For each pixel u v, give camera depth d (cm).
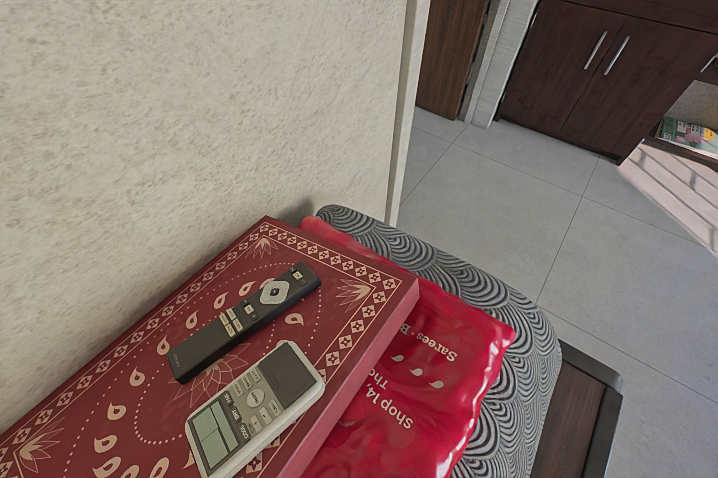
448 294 41.5
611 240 124.9
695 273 116.4
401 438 31.6
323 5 40.7
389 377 36.4
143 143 30.8
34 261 28.0
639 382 95.8
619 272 116.9
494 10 127.9
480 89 151.0
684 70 113.8
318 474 30.5
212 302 40.4
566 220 130.6
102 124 27.3
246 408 28.1
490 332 37.2
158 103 30.2
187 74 31.1
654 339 103.0
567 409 56.2
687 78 114.7
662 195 138.0
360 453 31.1
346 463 31.0
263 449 27.4
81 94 25.2
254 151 43.1
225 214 44.3
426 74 159.2
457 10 132.3
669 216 131.5
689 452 85.8
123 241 33.9
